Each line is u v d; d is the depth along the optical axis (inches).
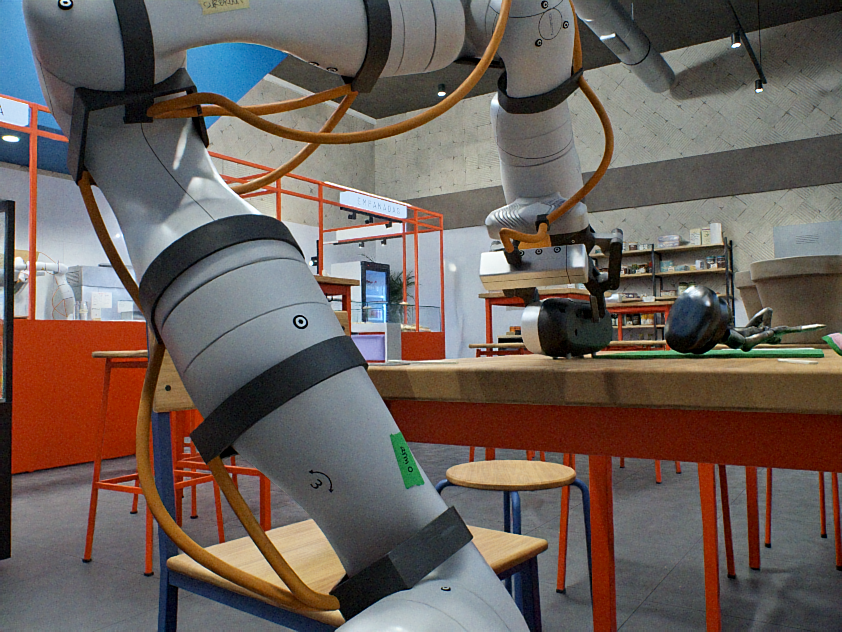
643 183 335.12
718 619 70.32
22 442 170.16
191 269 14.51
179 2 16.81
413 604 12.70
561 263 22.97
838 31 294.15
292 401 14.04
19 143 222.87
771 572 89.43
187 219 15.48
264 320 14.13
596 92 350.72
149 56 16.41
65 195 262.48
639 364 21.70
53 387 177.06
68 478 163.00
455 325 390.81
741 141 313.33
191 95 17.09
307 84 366.22
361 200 282.33
